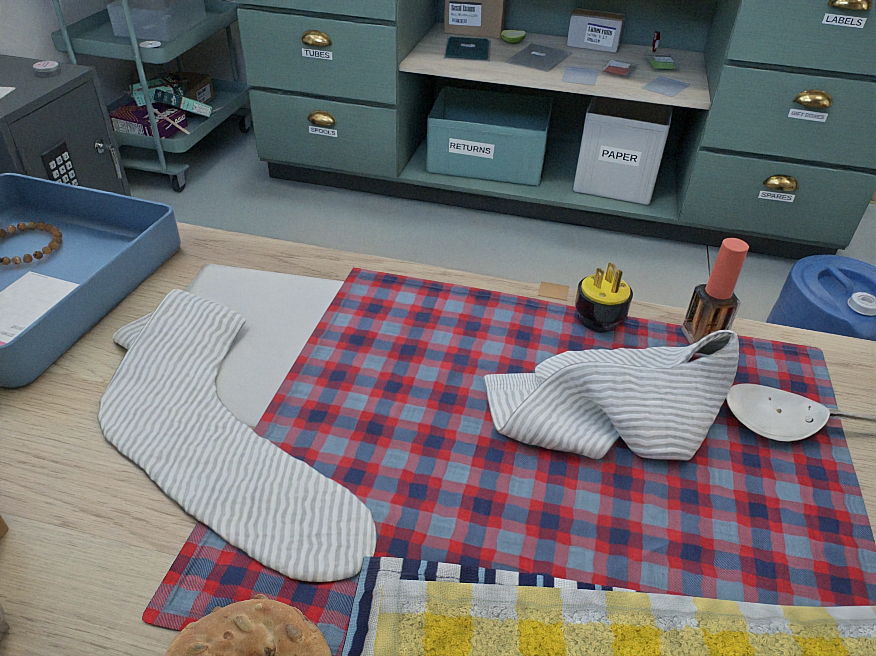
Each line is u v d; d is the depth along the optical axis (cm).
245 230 231.2
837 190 206.6
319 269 60.1
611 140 222.9
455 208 247.7
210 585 37.1
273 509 40.5
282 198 248.4
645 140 219.6
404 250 225.7
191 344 50.2
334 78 222.3
